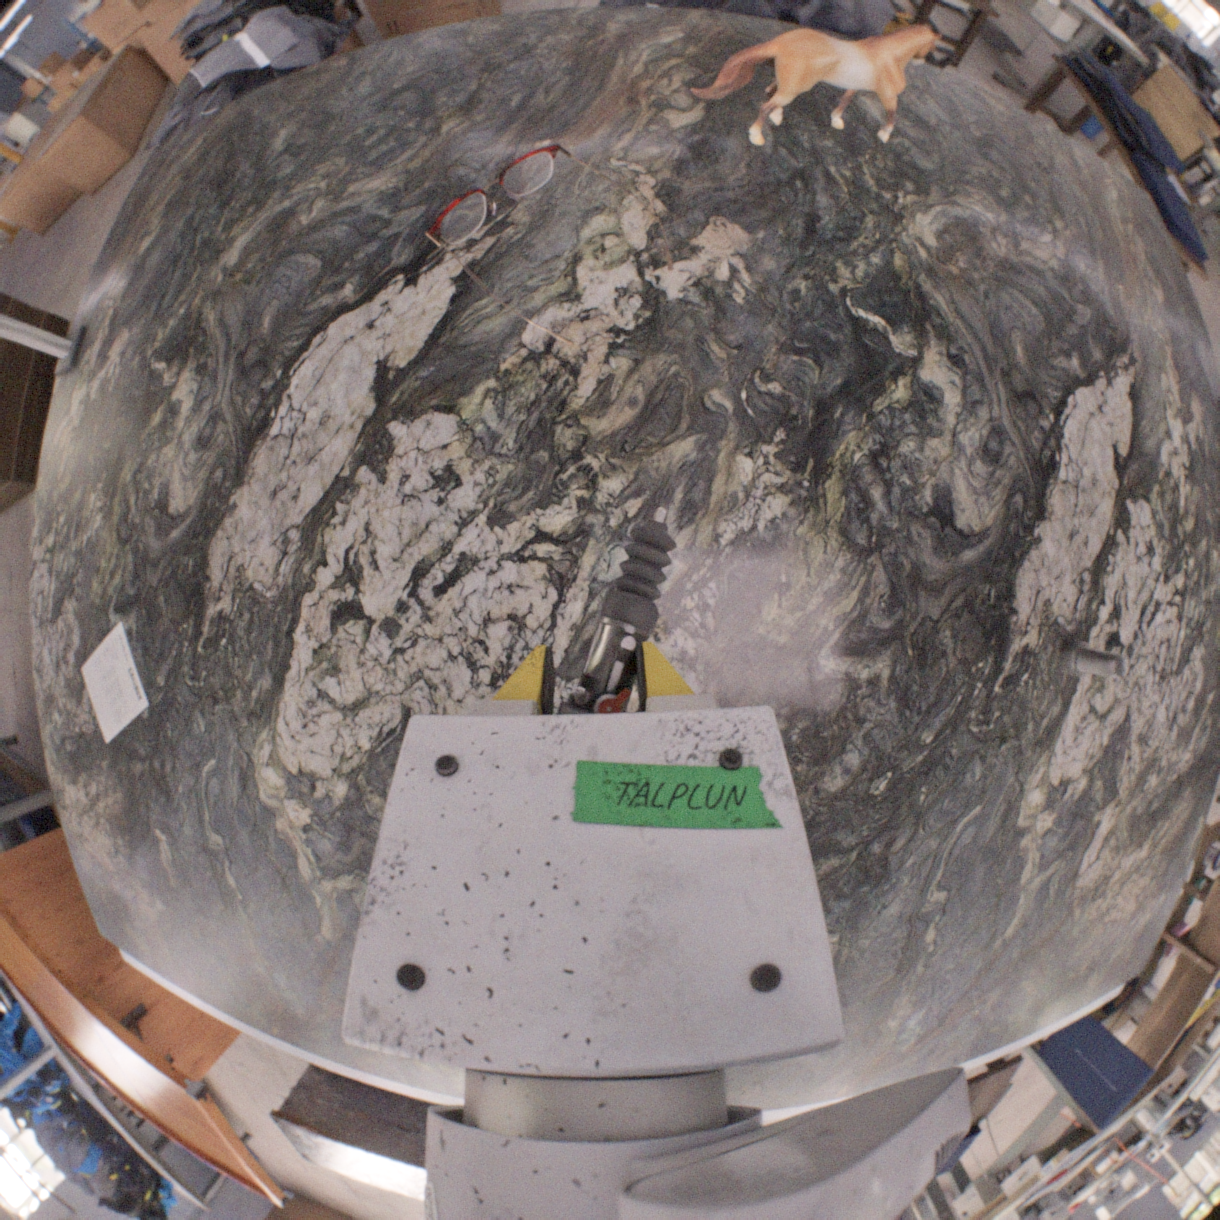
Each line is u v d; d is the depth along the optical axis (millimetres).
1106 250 293
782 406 329
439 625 346
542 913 91
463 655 346
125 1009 494
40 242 1143
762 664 337
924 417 323
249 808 363
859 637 333
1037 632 325
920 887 339
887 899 341
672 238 325
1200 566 307
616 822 107
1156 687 318
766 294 324
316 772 357
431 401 339
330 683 352
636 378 332
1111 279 296
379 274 336
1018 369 315
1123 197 278
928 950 341
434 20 853
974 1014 343
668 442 333
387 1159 848
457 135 326
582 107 320
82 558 364
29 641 1204
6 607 1213
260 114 331
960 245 311
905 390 323
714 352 329
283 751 357
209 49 559
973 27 621
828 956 80
